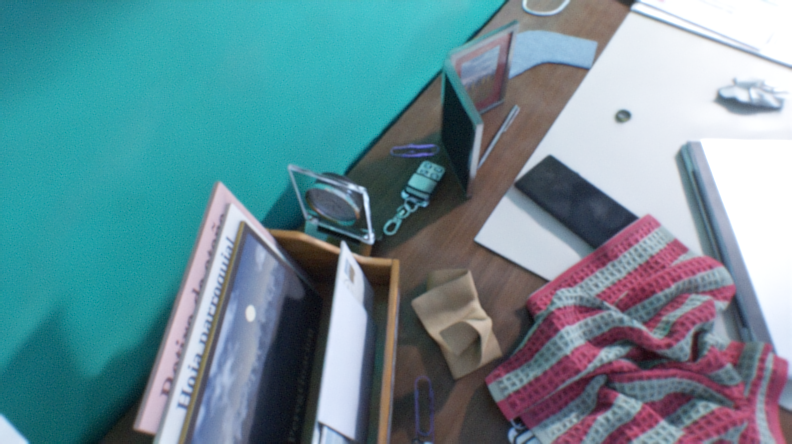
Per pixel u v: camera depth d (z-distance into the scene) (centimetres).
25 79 31.6
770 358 51.4
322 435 40.2
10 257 36.3
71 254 40.6
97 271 43.6
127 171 41.3
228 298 40.3
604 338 53.6
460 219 64.5
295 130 58.4
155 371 33.7
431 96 77.0
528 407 48.9
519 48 82.1
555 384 48.8
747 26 82.6
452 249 62.1
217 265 40.2
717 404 48.6
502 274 60.0
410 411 51.7
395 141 72.1
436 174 67.1
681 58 80.0
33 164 34.5
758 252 58.6
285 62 51.4
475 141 56.6
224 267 41.0
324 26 53.9
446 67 59.6
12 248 36.1
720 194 63.3
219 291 40.1
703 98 75.0
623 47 81.8
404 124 73.9
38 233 37.3
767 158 66.3
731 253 58.6
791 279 56.7
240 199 55.8
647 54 80.7
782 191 63.3
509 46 66.6
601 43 83.0
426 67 80.1
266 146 55.2
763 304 55.1
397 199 66.5
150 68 38.7
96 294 44.7
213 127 47.2
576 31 84.8
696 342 51.6
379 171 69.2
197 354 36.8
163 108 41.4
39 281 39.3
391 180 68.3
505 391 49.9
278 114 54.4
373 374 53.0
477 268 60.6
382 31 64.1
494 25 86.2
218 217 41.7
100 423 53.6
